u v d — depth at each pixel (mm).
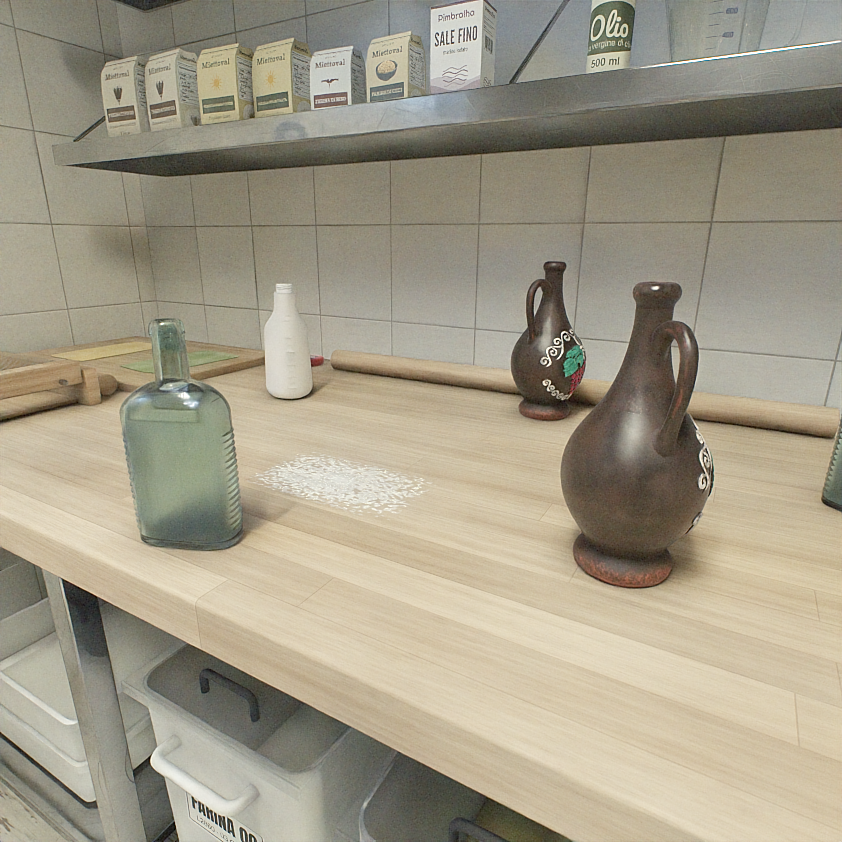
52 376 884
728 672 368
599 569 459
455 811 857
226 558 494
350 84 979
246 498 609
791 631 407
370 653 382
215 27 1248
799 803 282
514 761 315
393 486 640
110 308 1489
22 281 1298
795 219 827
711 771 299
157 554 500
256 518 566
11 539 580
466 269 1106
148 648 1229
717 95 609
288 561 491
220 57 1063
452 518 569
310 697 395
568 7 899
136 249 1525
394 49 926
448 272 1126
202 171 1380
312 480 655
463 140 1039
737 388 924
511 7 940
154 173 1418
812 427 807
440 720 336
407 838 704
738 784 292
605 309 995
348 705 376
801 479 669
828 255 819
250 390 1046
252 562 489
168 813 976
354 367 1176
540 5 918
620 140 911
